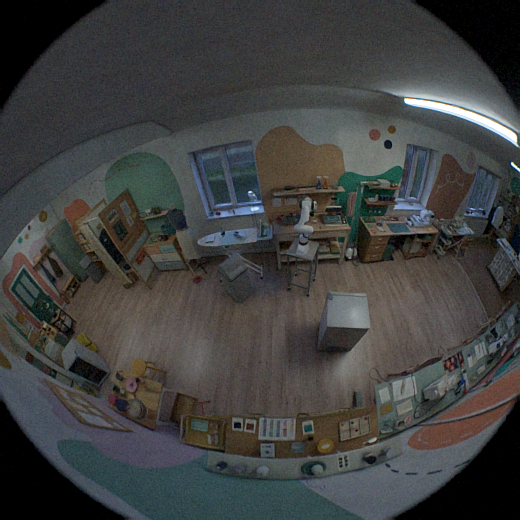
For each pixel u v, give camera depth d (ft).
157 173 9.077
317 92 5.197
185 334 9.014
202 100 5.232
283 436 3.190
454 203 8.374
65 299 11.129
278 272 11.440
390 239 11.445
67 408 1.395
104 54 0.402
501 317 2.820
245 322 9.227
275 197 10.079
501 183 4.924
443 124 4.578
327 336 6.230
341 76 2.954
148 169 8.856
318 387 6.244
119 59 0.626
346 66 2.044
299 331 8.421
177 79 2.051
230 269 8.794
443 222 8.953
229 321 9.382
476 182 6.996
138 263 10.405
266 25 0.788
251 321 9.228
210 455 2.085
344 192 9.499
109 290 12.261
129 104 2.269
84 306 11.127
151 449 1.995
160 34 0.551
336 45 1.161
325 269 11.022
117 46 0.408
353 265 10.860
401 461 0.934
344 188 9.329
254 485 1.331
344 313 5.863
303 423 3.403
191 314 9.959
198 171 9.838
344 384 6.066
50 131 0.903
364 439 2.558
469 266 8.118
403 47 0.582
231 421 3.663
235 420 3.680
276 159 8.565
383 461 1.284
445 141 5.704
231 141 7.976
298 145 7.964
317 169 8.754
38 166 1.523
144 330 9.321
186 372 7.387
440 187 7.931
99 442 1.061
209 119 7.110
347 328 5.505
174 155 8.395
